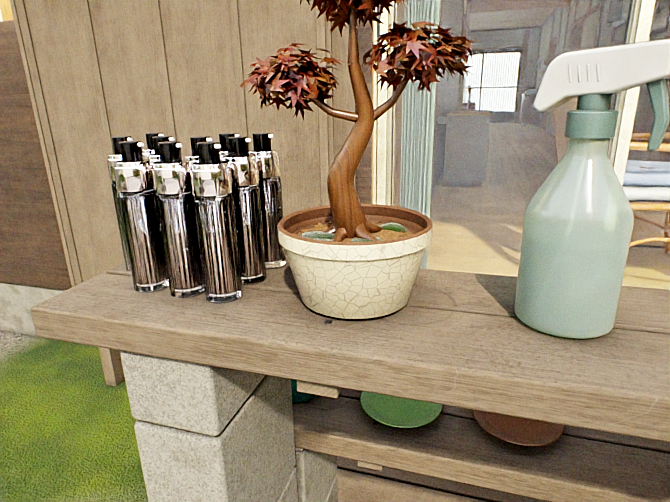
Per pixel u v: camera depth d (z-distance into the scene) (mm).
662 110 317
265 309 443
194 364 430
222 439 461
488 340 378
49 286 2544
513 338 380
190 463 474
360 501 1006
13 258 2562
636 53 315
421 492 1025
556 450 627
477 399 343
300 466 712
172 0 1523
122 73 1664
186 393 445
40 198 2363
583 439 645
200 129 1639
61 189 1913
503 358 352
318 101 406
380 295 399
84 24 1649
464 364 345
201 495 485
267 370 395
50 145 1858
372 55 407
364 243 370
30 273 2558
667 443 633
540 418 332
